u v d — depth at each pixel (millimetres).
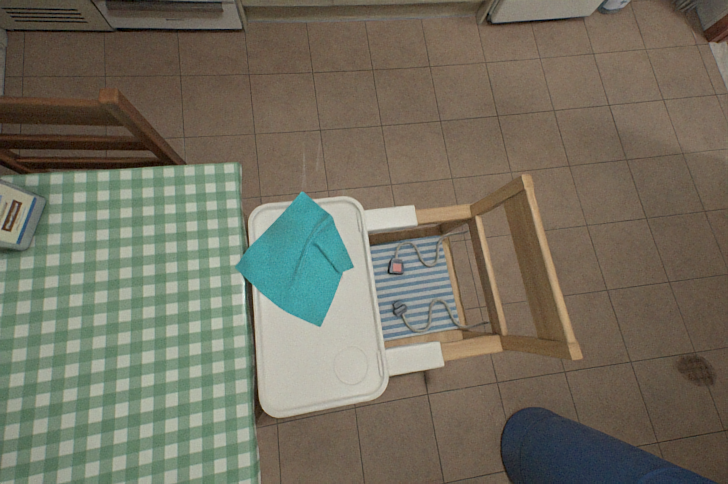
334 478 1342
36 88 1564
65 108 677
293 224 789
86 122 723
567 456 1112
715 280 1726
